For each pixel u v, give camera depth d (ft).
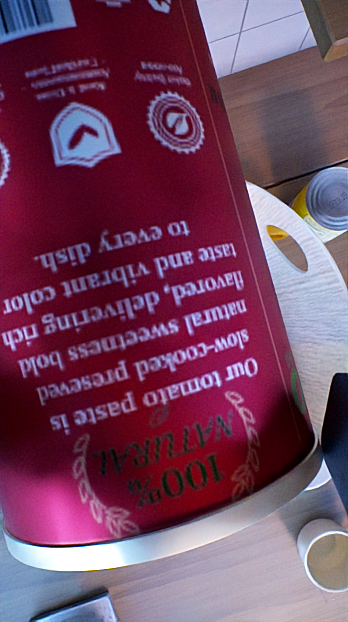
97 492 0.278
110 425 0.276
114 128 0.281
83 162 0.277
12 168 0.279
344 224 1.969
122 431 0.275
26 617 2.225
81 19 0.281
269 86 2.327
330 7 0.792
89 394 0.277
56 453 0.284
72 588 2.229
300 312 1.372
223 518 0.278
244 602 2.224
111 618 2.178
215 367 0.288
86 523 0.281
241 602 2.224
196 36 0.334
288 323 1.503
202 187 0.303
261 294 0.326
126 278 0.277
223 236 0.307
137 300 0.278
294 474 0.307
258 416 0.299
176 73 0.306
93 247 0.276
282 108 2.322
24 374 0.287
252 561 2.231
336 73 2.328
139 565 2.233
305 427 0.337
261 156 2.312
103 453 0.277
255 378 0.303
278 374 0.321
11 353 0.290
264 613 2.221
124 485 0.276
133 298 0.277
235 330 0.300
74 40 0.279
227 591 2.226
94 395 0.276
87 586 2.229
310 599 2.223
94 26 0.283
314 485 2.067
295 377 0.346
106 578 2.231
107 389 0.276
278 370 0.322
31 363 0.285
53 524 0.291
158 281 0.281
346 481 0.320
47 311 0.279
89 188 0.277
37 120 0.276
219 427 0.285
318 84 2.326
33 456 0.292
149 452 0.276
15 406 0.294
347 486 0.319
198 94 0.318
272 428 0.305
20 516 0.309
